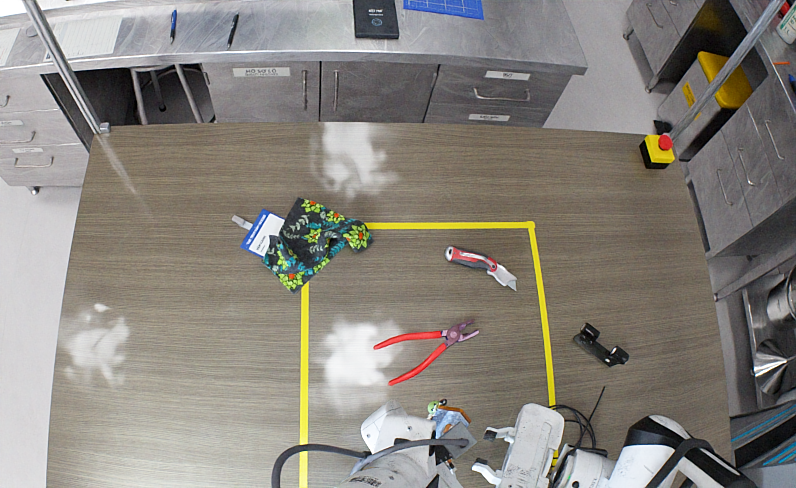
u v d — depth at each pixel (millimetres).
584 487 608
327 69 1365
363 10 1298
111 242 1069
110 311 1003
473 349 955
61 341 974
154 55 1270
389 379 937
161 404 922
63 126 1596
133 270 1041
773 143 1324
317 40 1274
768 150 1387
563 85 1363
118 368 952
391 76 1382
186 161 1150
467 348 957
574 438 863
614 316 967
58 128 1605
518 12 1324
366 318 990
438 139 1162
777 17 1416
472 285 1012
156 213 1096
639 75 2377
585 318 969
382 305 1001
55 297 1924
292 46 1266
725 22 1752
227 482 858
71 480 850
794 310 1387
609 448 845
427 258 1040
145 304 1009
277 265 1025
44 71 1302
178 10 1339
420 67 1343
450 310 991
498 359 944
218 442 891
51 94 1444
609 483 565
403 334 967
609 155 1139
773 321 1540
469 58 1256
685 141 2007
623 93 2320
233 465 872
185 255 1054
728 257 1908
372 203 1096
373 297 1008
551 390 909
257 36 1284
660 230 1048
